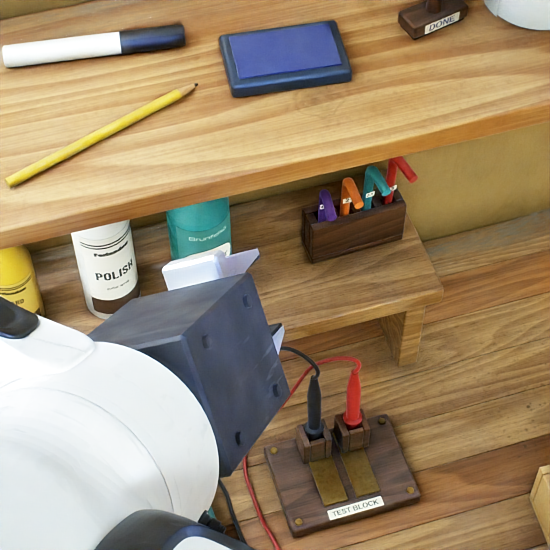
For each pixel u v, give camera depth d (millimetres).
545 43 889
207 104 853
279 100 855
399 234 1118
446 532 1093
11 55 864
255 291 556
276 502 1111
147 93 859
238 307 535
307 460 1111
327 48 867
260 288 1093
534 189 1281
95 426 408
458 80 867
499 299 1245
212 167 818
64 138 834
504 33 895
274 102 854
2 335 446
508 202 1285
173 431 434
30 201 801
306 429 1093
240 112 848
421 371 1195
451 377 1190
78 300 1086
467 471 1129
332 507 1093
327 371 1195
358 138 833
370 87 862
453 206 1262
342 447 1113
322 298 1087
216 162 821
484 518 1101
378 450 1127
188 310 519
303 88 862
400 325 1150
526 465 1133
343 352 1208
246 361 530
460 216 1279
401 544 1087
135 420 421
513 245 1287
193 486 438
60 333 458
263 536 1092
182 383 456
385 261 1111
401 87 862
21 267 1003
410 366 1198
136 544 363
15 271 1000
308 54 863
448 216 1273
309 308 1080
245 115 847
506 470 1130
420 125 841
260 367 543
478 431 1155
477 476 1126
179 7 913
